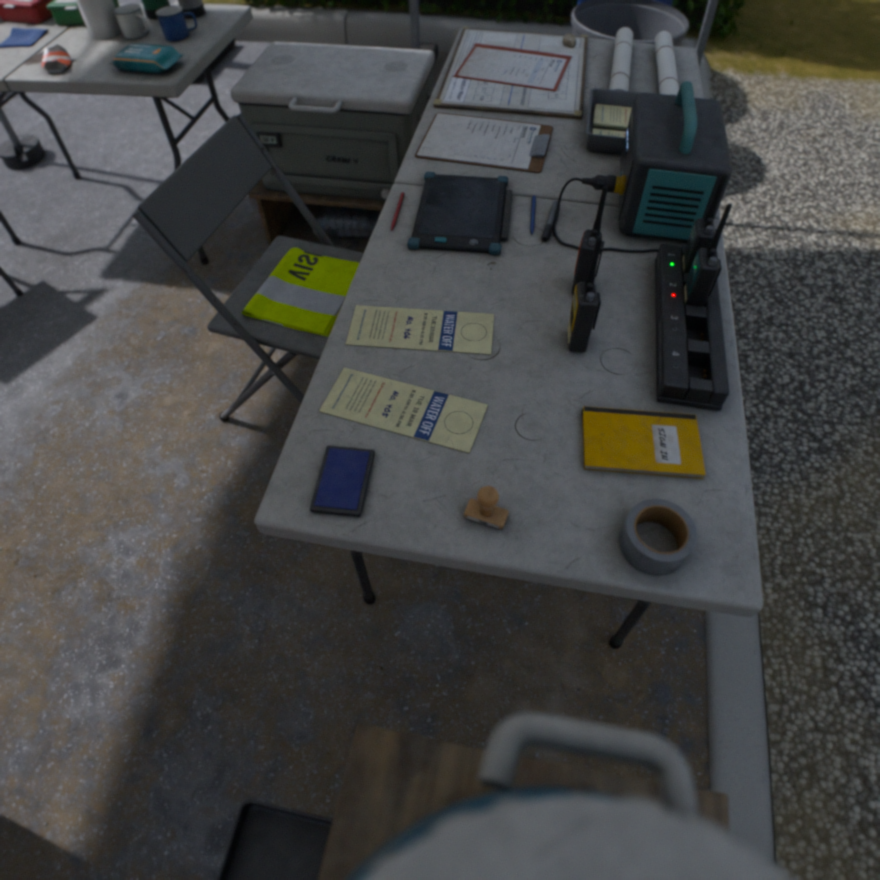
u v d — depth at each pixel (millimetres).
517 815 289
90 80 1820
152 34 2003
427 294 1231
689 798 381
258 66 2051
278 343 1554
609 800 292
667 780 390
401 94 1914
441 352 1141
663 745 403
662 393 1045
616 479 981
